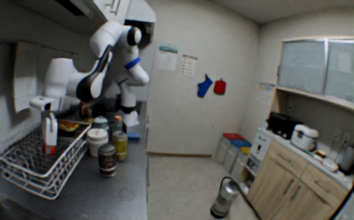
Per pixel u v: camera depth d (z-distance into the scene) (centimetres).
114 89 178.7
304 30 106.0
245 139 218.7
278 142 110.8
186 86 196.5
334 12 54.8
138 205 37.0
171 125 208.7
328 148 80.1
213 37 182.8
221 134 230.3
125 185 44.1
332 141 76.7
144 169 55.4
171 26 168.9
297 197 74.9
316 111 100.0
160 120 203.4
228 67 199.7
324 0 55.2
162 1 155.7
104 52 46.1
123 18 88.2
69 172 41.0
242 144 188.4
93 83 40.9
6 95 29.1
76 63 92.0
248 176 164.0
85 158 52.0
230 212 122.4
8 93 30.2
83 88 38.6
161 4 156.9
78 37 83.7
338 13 50.0
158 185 154.0
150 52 174.1
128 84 91.7
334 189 44.5
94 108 101.6
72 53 81.2
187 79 193.9
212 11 170.7
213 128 223.8
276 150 111.7
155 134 208.1
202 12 169.2
